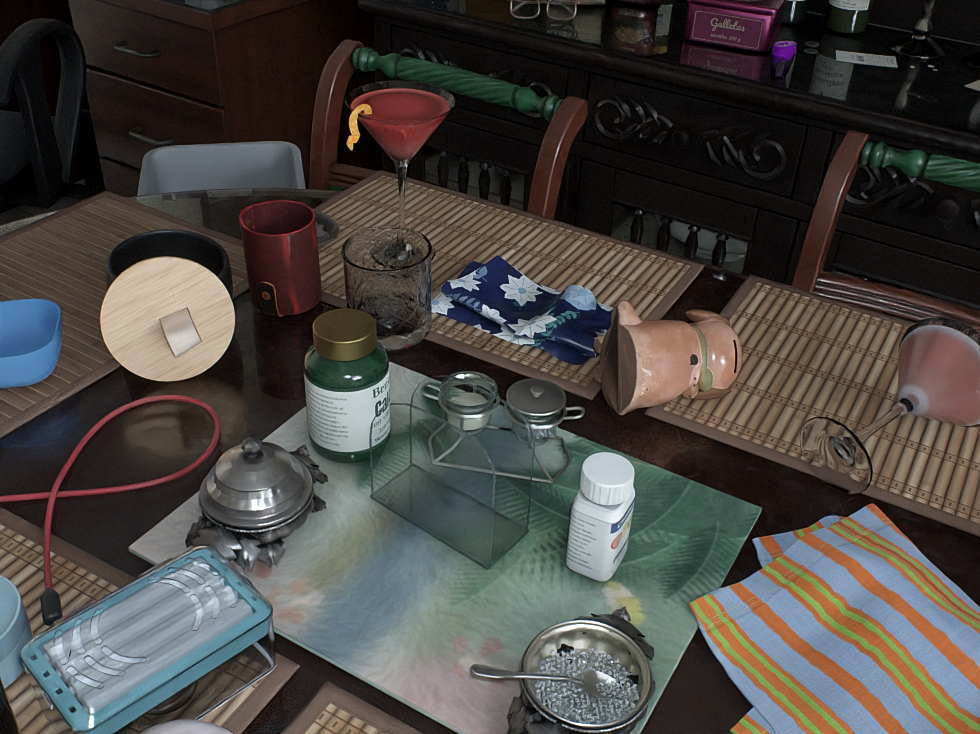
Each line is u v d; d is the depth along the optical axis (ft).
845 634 2.309
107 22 6.711
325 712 2.129
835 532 2.570
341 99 4.963
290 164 6.676
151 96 6.826
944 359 2.819
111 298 2.923
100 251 3.677
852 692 2.184
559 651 2.207
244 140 6.764
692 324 3.086
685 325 2.986
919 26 5.697
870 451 2.909
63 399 2.970
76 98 6.773
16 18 8.655
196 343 2.930
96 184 9.696
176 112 6.766
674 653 2.273
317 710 2.132
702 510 2.659
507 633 2.301
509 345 3.281
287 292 3.300
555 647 2.208
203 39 6.303
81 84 6.782
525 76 6.067
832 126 5.220
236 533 2.408
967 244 5.136
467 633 2.297
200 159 6.601
